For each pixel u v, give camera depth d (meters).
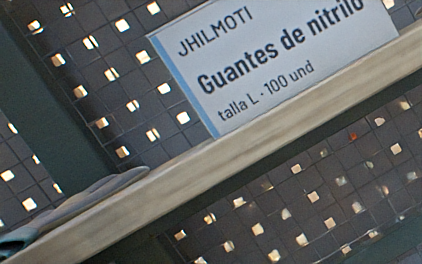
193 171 0.298
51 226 0.375
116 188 0.411
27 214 0.620
